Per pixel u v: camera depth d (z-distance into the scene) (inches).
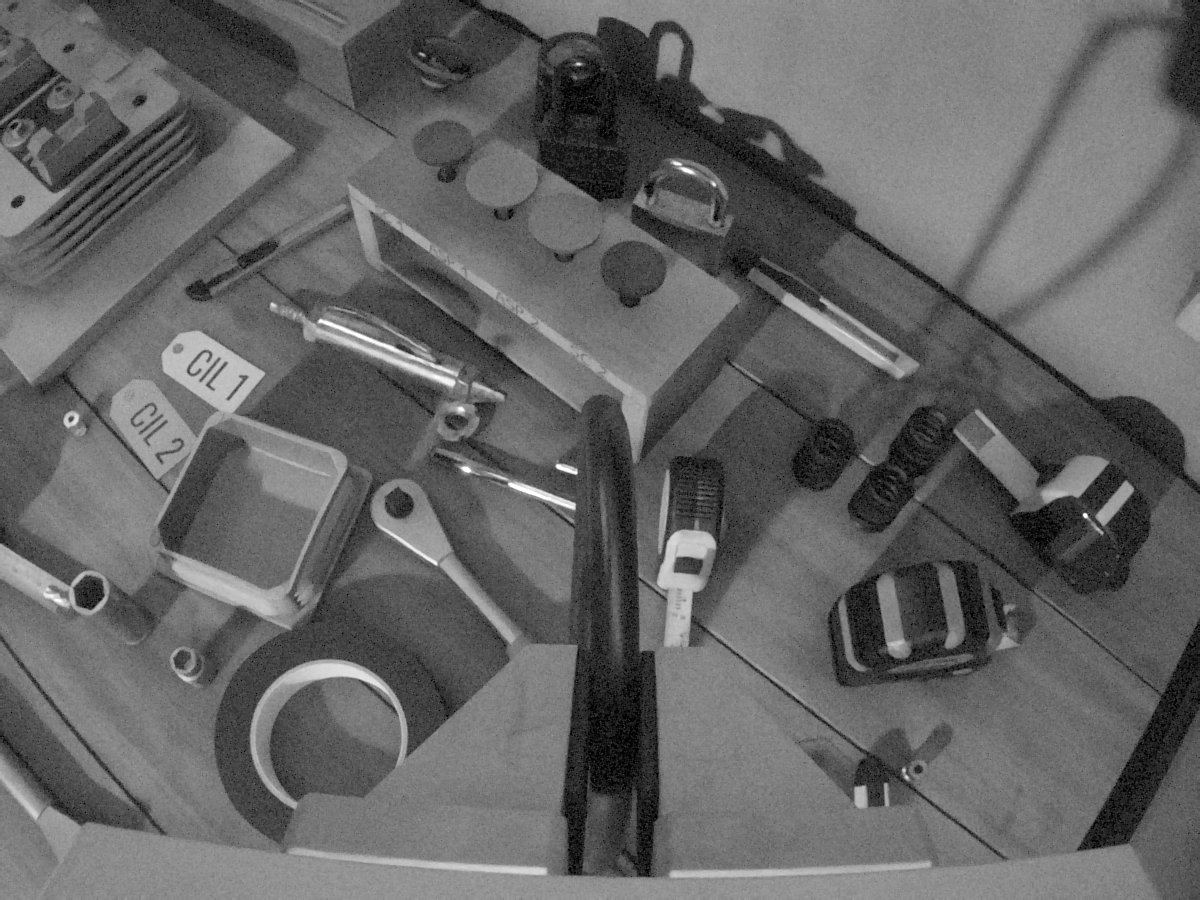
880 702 19.93
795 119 24.08
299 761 19.26
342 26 24.82
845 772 19.30
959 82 19.51
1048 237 20.88
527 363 22.57
